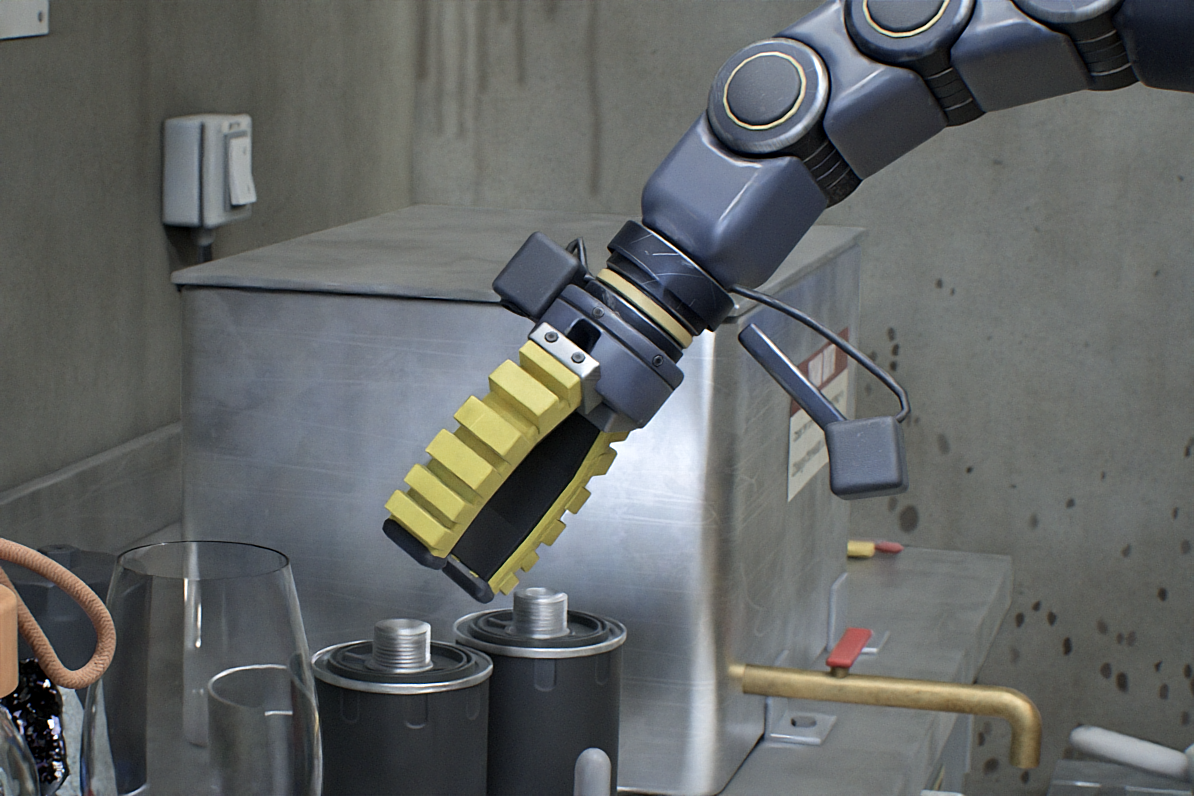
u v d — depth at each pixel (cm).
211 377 144.0
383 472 141.9
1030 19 86.4
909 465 249.2
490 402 89.7
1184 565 242.7
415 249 156.1
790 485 152.6
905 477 88.2
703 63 248.9
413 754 116.4
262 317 142.5
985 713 139.7
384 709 116.0
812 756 148.0
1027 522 246.6
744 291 91.0
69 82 185.2
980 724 251.1
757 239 90.3
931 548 249.8
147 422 202.6
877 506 250.8
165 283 203.9
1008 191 242.2
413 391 140.6
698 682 138.7
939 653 170.2
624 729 140.1
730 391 136.3
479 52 255.3
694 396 136.1
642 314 90.2
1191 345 239.3
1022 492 246.3
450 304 139.4
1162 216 238.3
